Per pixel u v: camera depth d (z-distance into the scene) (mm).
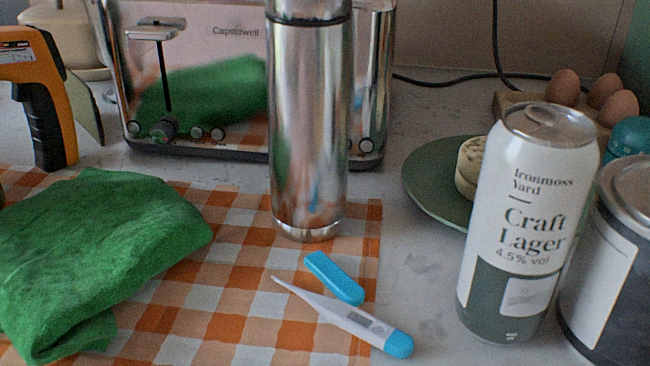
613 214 314
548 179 289
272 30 377
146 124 563
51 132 538
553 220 303
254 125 546
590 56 800
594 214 336
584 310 349
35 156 557
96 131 606
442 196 520
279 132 416
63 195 490
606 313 332
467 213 497
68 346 338
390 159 597
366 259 451
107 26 511
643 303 310
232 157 573
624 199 315
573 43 793
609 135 605
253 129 548
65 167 567
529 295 336
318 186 435
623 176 345
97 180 538
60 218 455
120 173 543
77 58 768
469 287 360
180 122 556
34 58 498
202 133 559
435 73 825
